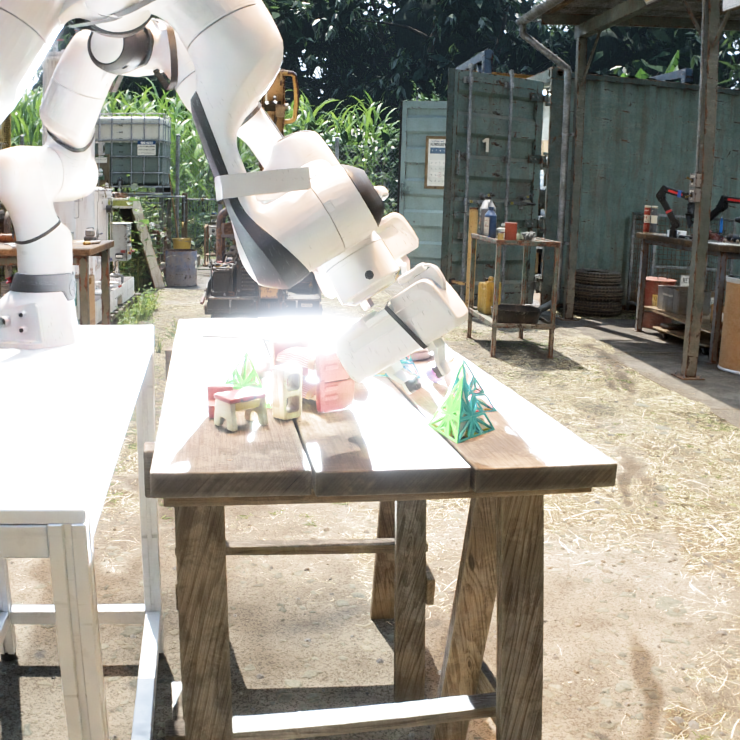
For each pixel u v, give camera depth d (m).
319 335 1.925
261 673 2.047
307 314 5.669
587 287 8.337
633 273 8.985
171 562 2.652
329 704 1.927
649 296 7.693
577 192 7.832
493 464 1.070
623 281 8.983
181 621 1.173
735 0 4.725
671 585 2.562
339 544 2.059
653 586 2.557
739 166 8.824
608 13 6.811
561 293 8.947
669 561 2.730
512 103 8.284
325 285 1.446
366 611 2.386
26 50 0.930
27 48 0.930
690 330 5.527
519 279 8.863
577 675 2.061
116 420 1.163
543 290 8.897
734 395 5.138
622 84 8.554
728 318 5.834
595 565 2.711
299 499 1.064
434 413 1.308
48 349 1.638
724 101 8.666
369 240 1.116
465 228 8.277
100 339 1.758
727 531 2.991
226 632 1.186
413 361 1.695
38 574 2.509
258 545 2.036
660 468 3.710
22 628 2.184
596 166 8.694
